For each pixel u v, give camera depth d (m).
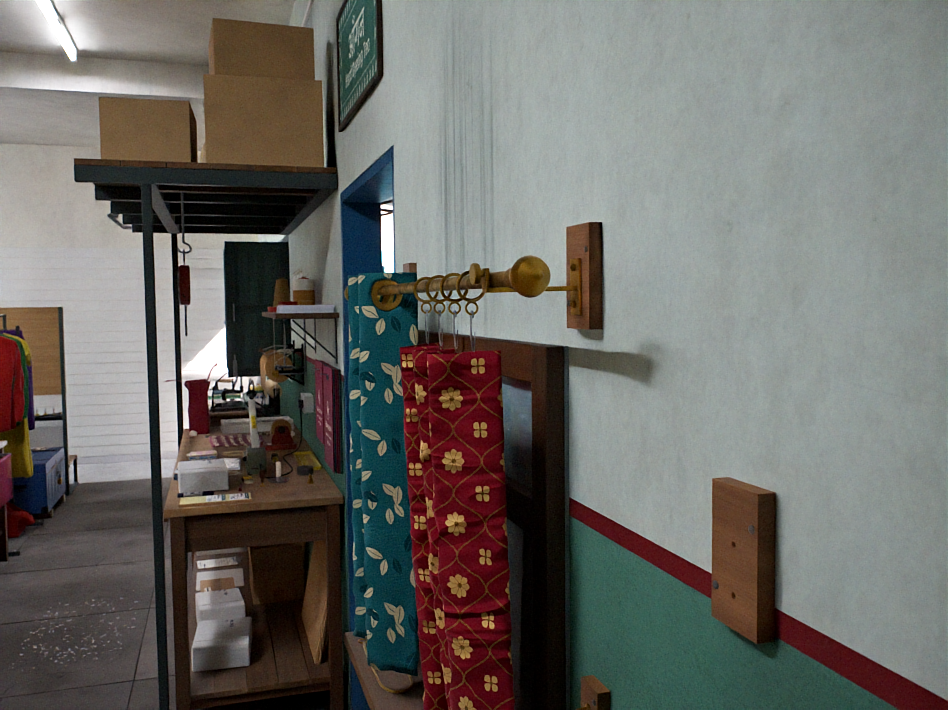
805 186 0.678
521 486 1.295
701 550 0.841
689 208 0.844
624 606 1.005
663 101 0.886
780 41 0.703
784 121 0.701
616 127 0.991
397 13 2.110
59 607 4.535
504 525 1.125
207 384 4.871
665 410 0.901
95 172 2.935
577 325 1.069
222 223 4.580
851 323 0.633
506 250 1.375
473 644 1.151
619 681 1.024
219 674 3.315
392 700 1.744
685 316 0.857
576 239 1.065
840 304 0.644
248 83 3.090
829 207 0.652
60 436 7.362
